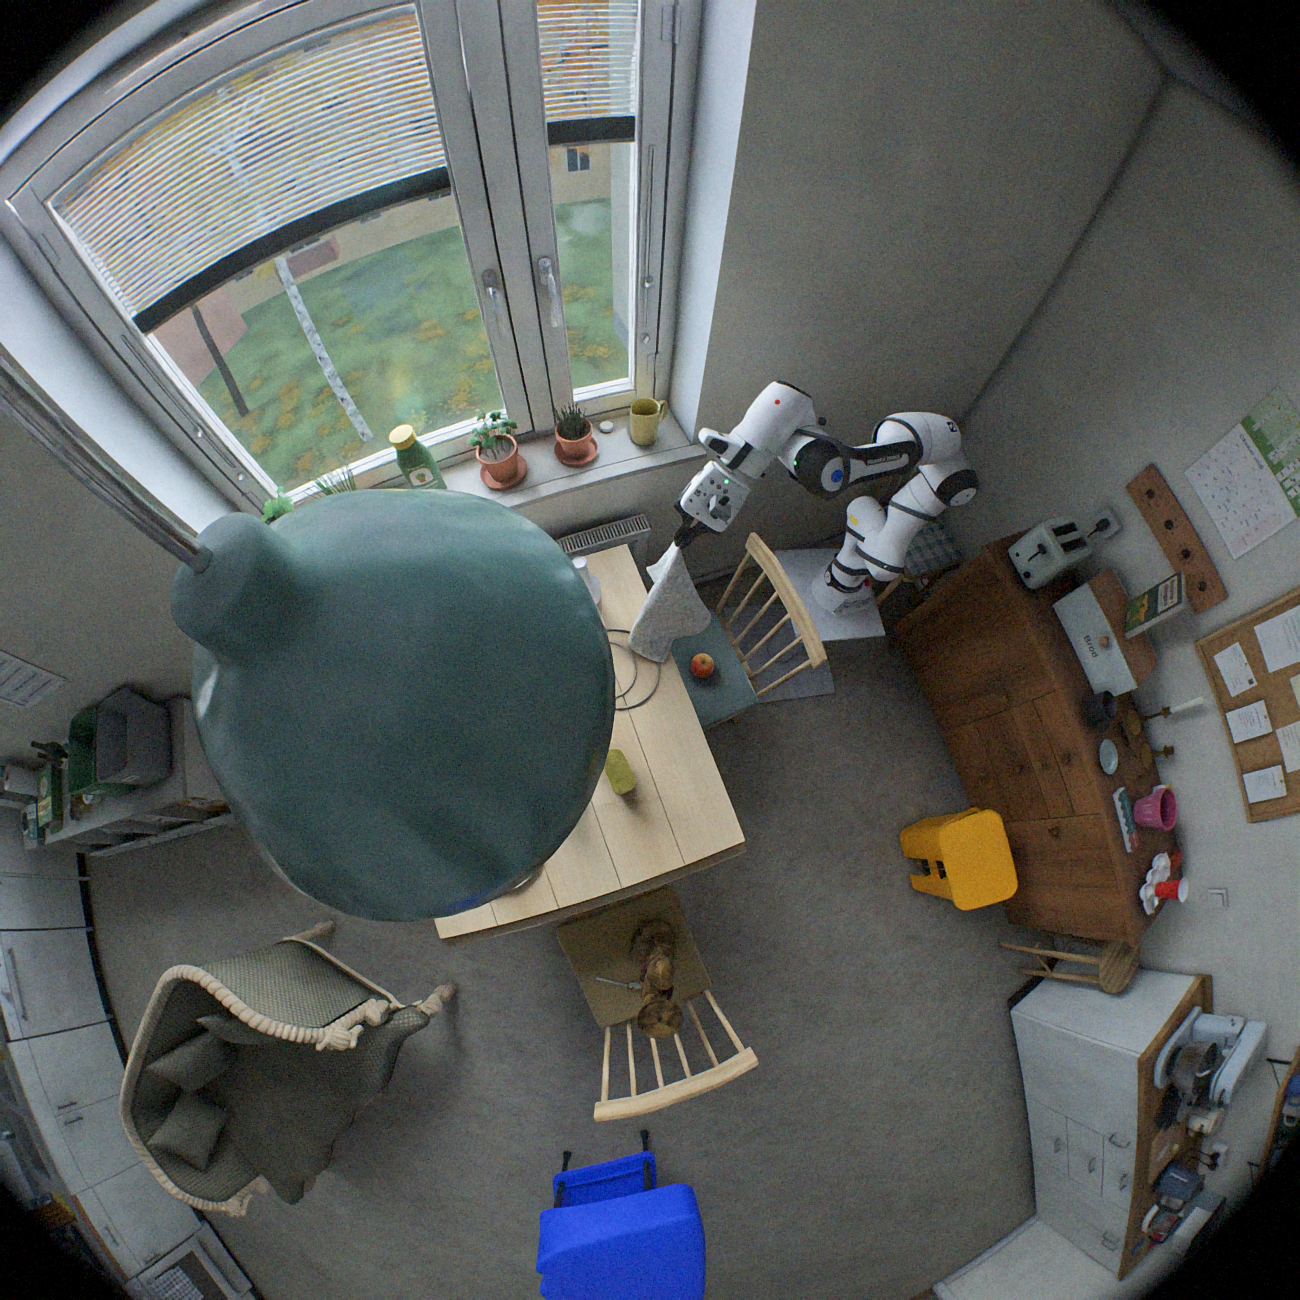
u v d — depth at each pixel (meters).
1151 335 0.595
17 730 0.823
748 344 0.940
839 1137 1.196
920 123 0.419
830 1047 1.381
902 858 1.670
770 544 2.011
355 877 0.227
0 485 0.331
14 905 0.777
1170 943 0.790
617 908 1.233
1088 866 0.972
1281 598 0.431
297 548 0.194
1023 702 1.219
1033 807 1.225
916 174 0.534
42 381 0.291
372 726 0.201
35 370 0.269
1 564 0.433
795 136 0.469
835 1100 1.278
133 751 0.971
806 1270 0.842
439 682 0.220
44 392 0.304
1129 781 0.932
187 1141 0.536
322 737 0.192
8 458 0.316
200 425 0.709
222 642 0.157
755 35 0.290
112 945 1.288
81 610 0.709
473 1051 1.377
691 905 1.627
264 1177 0.707
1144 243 0.453
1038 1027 1.090
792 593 1.155
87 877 1.386
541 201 0.633
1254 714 0.546
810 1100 1.288
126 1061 0.983
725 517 0.752
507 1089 1.318
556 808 0.281
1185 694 0.818
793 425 0.693
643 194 0.670
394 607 0.215
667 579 0.941
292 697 0.186
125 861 1.496
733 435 0.732
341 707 0.195
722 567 2.065
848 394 1.199
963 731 1.555
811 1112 1.263
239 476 0.880
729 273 0.744
